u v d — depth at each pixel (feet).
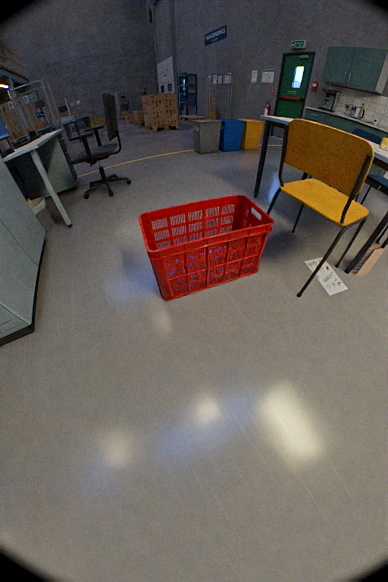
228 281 3.410
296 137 1.953
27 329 2.647
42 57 14.967
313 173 2.085
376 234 2.687
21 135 11.283
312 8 4.578
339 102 7.502
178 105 24.487
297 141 1.980
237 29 9.209
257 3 6.406
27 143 3.540
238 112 15.267
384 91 5.126
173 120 14.428
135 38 18.938
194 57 15.447
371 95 5.784
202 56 14.389
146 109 13.688
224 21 9.415
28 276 2.924
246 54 10.392
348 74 5.569
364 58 4.423
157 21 16.132
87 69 20.109
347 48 4.669
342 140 1.496
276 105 11.435
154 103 12.557
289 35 6.859
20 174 4.907
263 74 10.500
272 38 7.844
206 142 8.176
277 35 7.422
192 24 12.171
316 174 2.055
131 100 28.064
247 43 9.573
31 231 3.429
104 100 3.559
